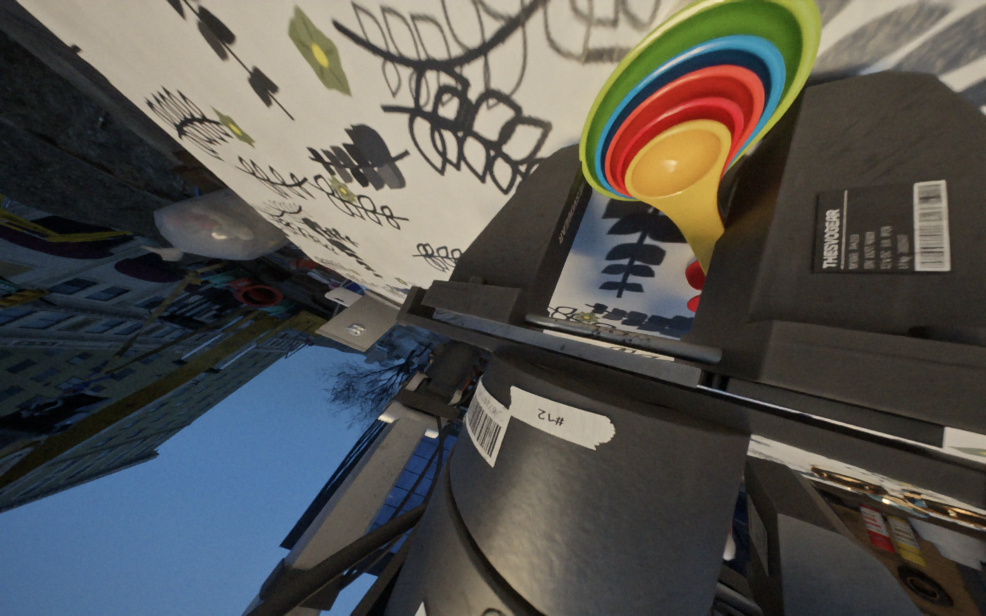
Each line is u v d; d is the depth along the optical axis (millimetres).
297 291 5161
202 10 83
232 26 84
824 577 52
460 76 70
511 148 84
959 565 1093
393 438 253
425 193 125
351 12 66
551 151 79
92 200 4608
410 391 288
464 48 64
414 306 80
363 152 116
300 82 94
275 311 4430
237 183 223
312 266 2846
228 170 203
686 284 110
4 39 2925
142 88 142
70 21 115
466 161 97
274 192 207
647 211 85
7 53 2988
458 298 60
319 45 78
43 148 3855
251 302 3824
